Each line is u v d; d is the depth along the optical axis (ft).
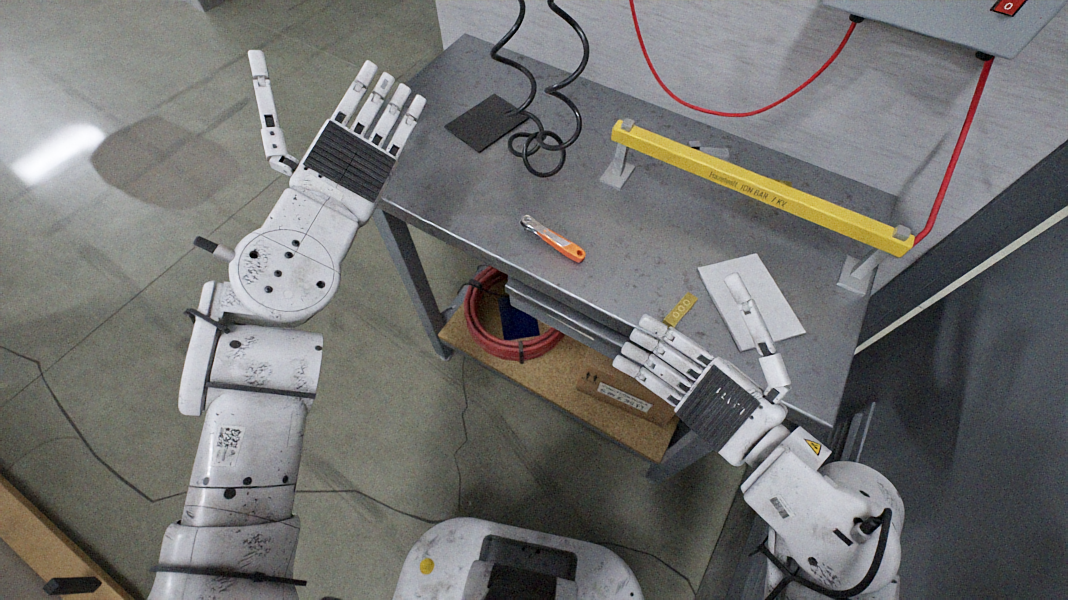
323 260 1.313
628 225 2.437
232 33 8.218
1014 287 2.258
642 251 2.355
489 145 2.710
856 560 1.191
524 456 4.697
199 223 6.106
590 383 4.020
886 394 2.855
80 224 6.068
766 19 2.264
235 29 8.279
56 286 5.598
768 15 2.247
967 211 2.454
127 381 5.023
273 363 1.253
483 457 4.686
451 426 4.836
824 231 2.437
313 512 4.412
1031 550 1.494
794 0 2.147
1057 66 1.861
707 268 2.280
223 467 1.155
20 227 6.029
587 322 2.502
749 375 2.031
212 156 6.713
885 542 1.082
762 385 2.009
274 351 1.266
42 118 7.057
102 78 7.548
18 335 5.272
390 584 4.132
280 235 1.266
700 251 2.360
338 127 1.533
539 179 2.590
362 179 1.550
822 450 1.380
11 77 7.525
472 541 3.208
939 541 1.865
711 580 3.921
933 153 2.329
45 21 8.311
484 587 2.575
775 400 1.463
